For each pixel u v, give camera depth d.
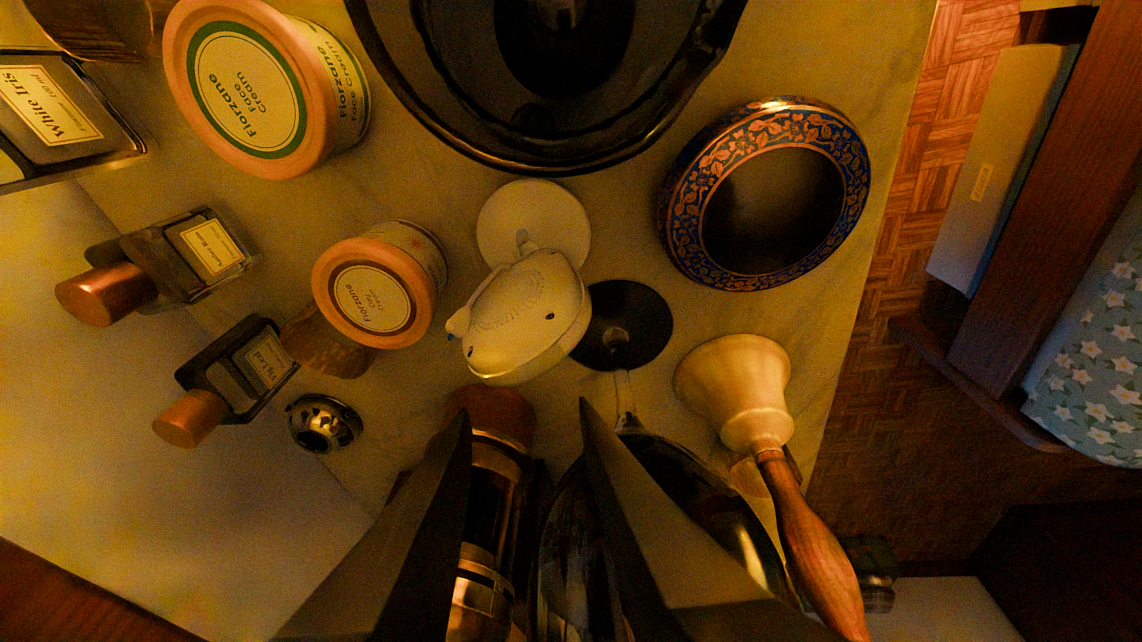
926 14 0.152
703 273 0.194
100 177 0.234
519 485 0.255
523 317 0.138
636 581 0.070
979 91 0.826
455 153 0.205
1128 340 0.620
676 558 0.061
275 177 0.169
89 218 0.257
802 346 0.253
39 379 0.223
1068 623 1.442
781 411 0.221
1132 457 0.663
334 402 0.334
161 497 0.274
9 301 0.215
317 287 0.203
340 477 0.414
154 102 0.205
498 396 0.298
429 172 0.212
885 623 1.826
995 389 0.868
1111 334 0.643
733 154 0.159
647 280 0.237
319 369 0.270
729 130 0.157
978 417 1.372
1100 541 1.422
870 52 0.161
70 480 0.229
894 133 0.178
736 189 0.163
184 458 0.293
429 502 0.077
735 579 0.057
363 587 0.062
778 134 0.153
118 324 0.265
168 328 0.295
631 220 0.216
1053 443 0.767
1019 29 0.758
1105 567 1.359
